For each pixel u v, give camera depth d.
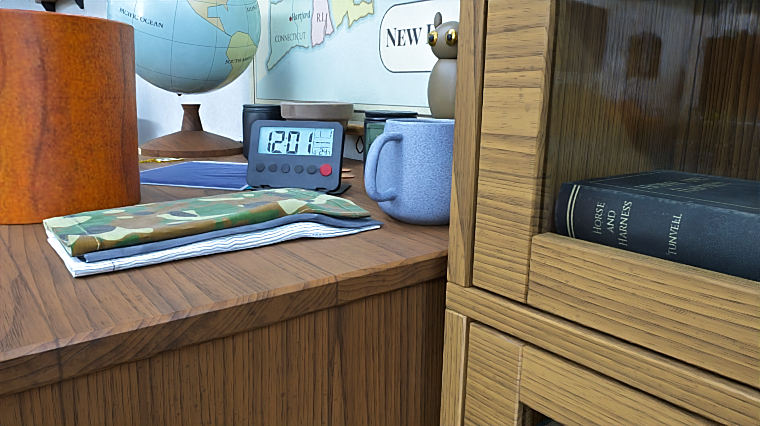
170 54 0.893
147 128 1.878
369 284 0.378
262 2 1.127
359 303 0.389
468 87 0.360
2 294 0.316
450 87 0.629
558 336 0.328
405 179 0.480
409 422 0.444
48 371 0.260
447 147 0.475
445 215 0.485
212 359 0.324
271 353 0.349
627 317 0.295
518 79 0.331
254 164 0.644
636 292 0.290
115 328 0.278
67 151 0.481
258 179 0.641
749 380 0.252
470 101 0.360
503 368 0.366
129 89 0.536
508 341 0.361
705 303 0.264
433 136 0.473
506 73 0.338
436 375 0.456
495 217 0.357
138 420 0.302
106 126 0.507
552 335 0.331
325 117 0.828
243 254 0.403
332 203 0.501
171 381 0.310
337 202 0.505
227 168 0.802
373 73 0.880
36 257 0.385
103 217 0.425
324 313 0.371
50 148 0.472
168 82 0.944
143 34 0.878
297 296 0.342
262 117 0.895
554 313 0.331
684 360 0.274
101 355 0.274
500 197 0.352
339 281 0.361
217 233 0.399
